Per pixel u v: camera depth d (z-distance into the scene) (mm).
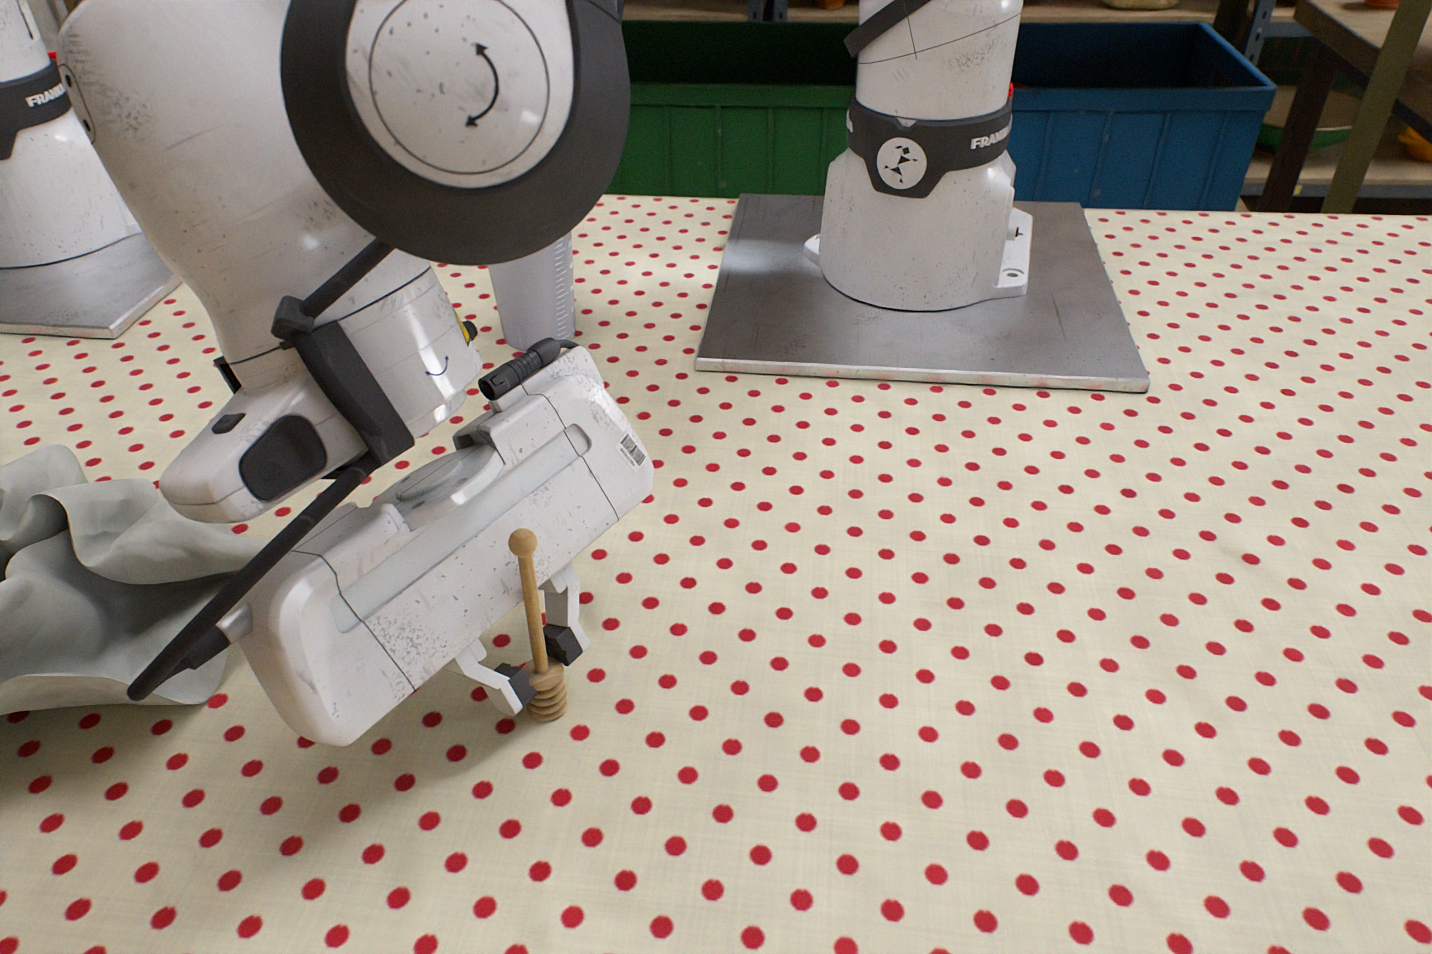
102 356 787
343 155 295
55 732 499
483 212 303
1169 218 954
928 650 530
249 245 367
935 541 598
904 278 790
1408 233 914
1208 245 906
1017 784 464
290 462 377
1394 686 506
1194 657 523
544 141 296
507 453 455
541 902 423
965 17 686
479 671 456
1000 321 783
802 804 457
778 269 862
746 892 424
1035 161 1540
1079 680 512
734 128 1565
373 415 380
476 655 454
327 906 424
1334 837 441
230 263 371
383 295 388
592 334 802
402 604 422
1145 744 481
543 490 468
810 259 872
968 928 411
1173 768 470
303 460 380
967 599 559
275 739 493
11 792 473
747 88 1521
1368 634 534
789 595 564
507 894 426
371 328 386
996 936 408
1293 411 698
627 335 800
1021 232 889
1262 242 908
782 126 1555
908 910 417
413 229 310
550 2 290
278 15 366
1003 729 489
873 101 743
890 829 447
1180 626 540
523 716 500
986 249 787
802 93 1516
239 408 399
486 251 321
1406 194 2909
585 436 486
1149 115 1486
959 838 443
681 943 408
